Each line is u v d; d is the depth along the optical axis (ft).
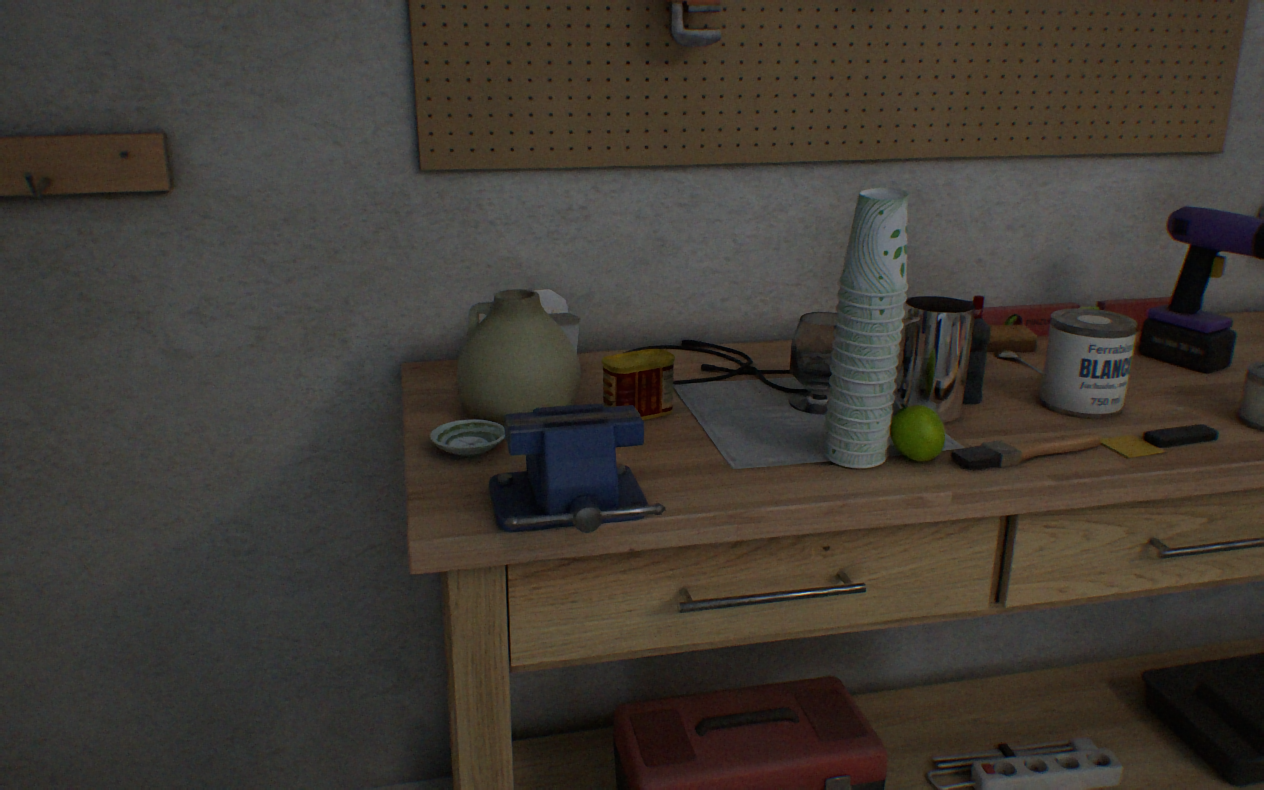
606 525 3.806
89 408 5.286
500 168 5.280
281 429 5.535
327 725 6.190
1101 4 5.683
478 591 3.929
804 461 4.331
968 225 6.008
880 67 5.534
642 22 5.194
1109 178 6.104
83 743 5.890
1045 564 4.483
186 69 4.869
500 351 4.524
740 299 5.854
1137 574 4.616
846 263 4.009
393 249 5.348
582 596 4.042
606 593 4.061
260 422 5.499
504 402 4.538
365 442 5.659
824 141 5.602
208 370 5.351
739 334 5.925
